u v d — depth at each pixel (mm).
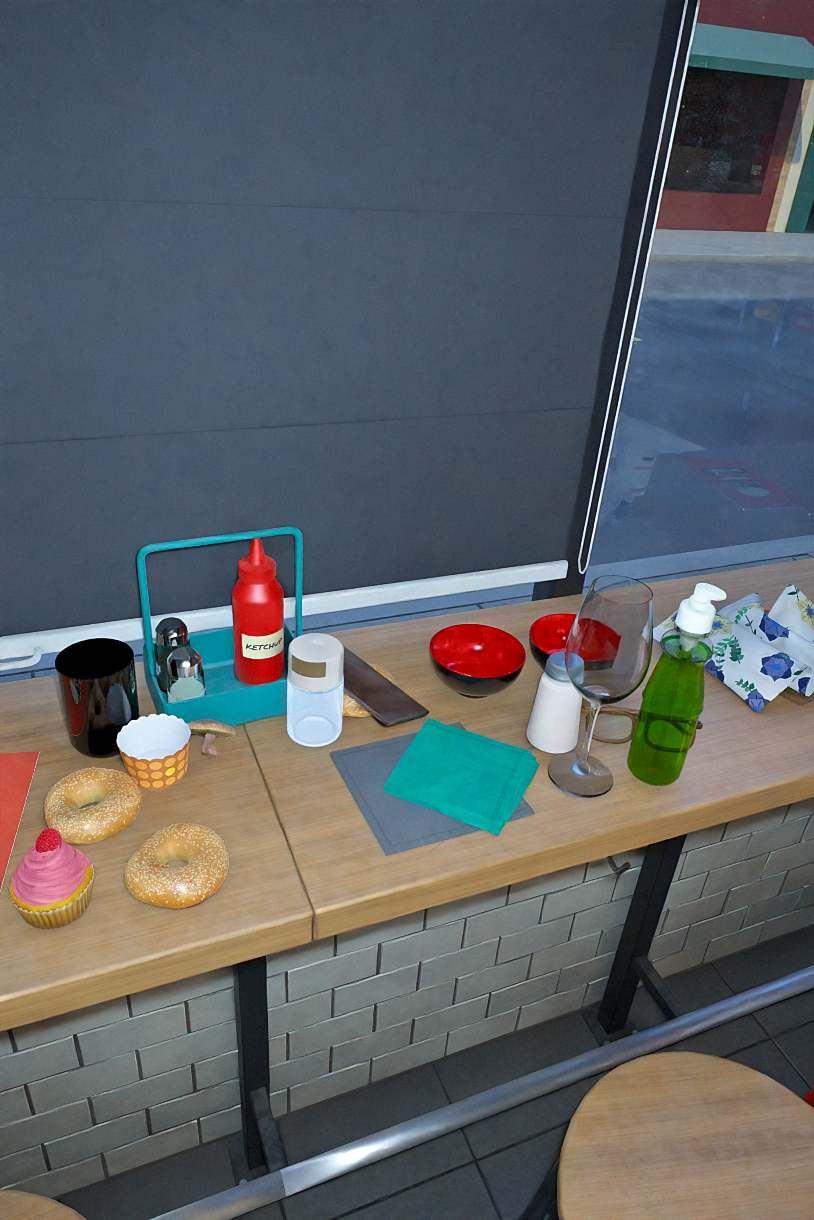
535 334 1000
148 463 900
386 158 841
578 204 942
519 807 864
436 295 930
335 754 914
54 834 689
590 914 1561
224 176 795
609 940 1635
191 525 954
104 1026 1215
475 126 858
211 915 727
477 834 830
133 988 698
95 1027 1204
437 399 994
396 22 786
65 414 845
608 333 1061
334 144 817
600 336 1036
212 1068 1359
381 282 900
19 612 928
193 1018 1278
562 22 840
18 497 867
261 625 958
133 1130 1360
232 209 810
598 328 1029
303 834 813
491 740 947
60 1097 1252
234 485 950
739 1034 1717
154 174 772
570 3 835
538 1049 1659
